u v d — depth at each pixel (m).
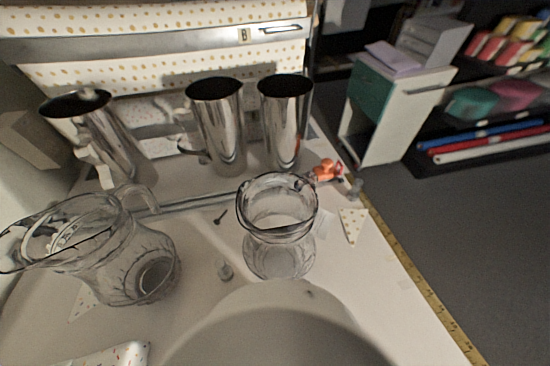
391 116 1.389
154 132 0.583
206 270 0.438
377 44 1.424
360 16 2.527
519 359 1.040
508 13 1.304
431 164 1.654
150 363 0.347
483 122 1.383
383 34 3.099
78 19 0.420
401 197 1.645
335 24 2.524
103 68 0.466
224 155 0.529
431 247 1.380
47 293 0.426
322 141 0.696
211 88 0.507
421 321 0.368
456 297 1.196
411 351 0.344
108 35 0.432
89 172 0.638
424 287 0.401
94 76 0.473
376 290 0.401
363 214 0.508
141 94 0.710
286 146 0.508
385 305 0.384
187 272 0.437
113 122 0.438
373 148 1.592
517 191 1.642
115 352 0.311
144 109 0.564
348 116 1.860
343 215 0.509
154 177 0.588
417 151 1.758
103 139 0.438
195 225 0.509
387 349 0.346
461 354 0.342
